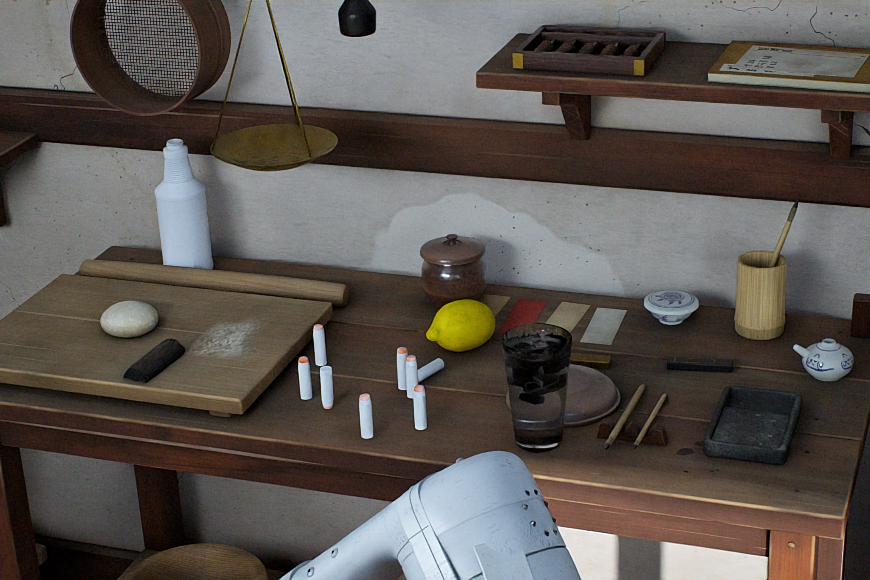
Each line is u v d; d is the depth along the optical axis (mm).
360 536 966
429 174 2613
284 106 2648
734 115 2412
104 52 2616
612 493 2035
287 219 2732
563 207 2560
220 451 2209
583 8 2422
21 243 2931
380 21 2535
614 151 2479
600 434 2136
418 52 2535
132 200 2817
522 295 2554
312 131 2396
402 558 954
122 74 2622
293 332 2383
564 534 2803
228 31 2546
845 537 2513
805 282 2480
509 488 942
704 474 2047
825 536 1962
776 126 2398
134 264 2631
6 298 2992
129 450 2313
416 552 936
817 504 1974
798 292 2490
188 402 2230
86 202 2850
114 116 2743
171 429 2221
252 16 2603
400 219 2662
